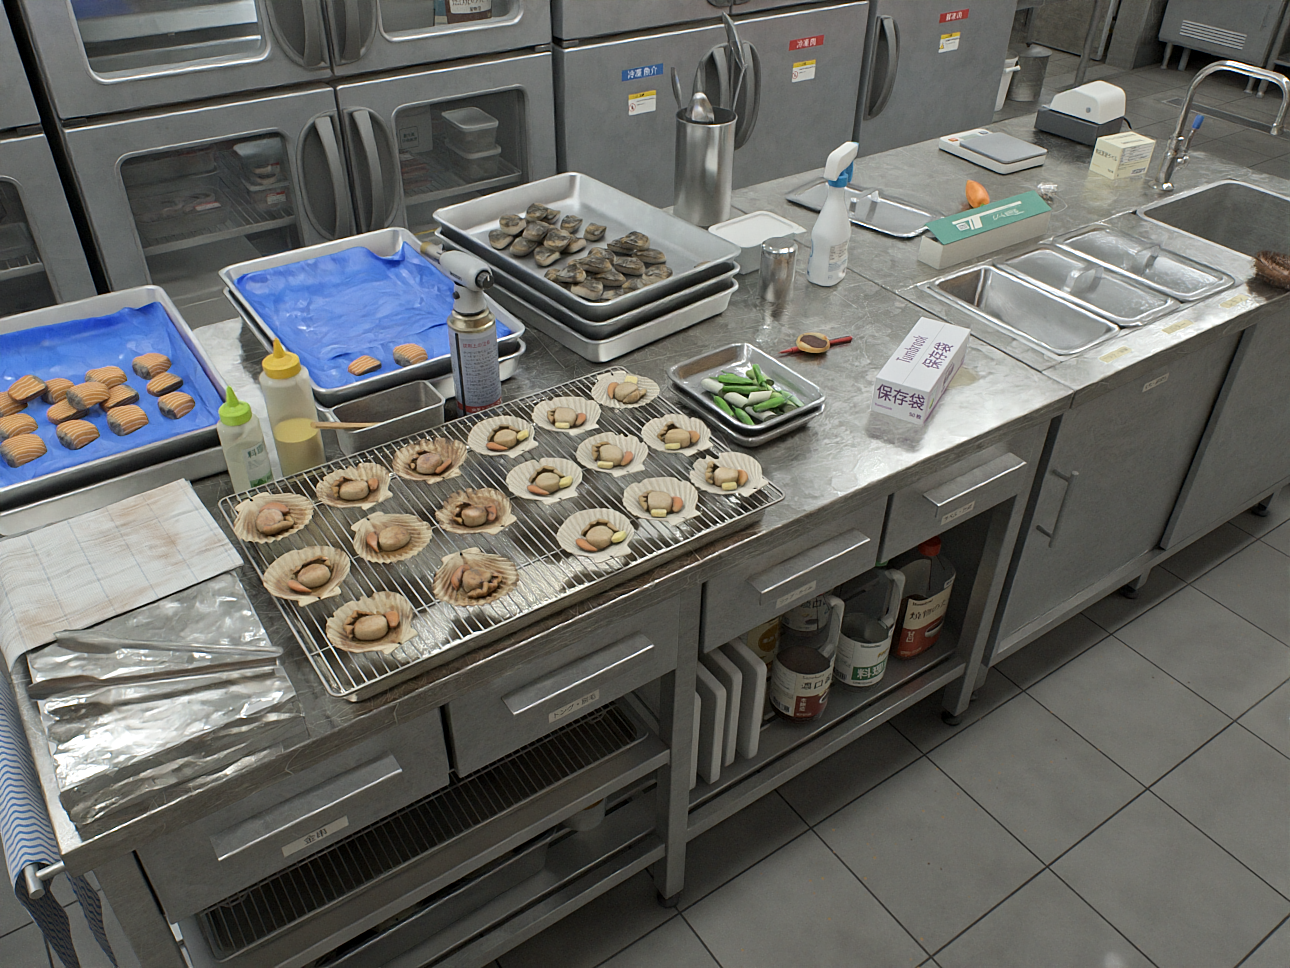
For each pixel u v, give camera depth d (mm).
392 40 2686
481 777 1514
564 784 1499
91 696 1064
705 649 1464
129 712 1057
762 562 1436
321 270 1872
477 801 1481
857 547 1495
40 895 1069
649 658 1336
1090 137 2605
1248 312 1930
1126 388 1875
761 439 1513
